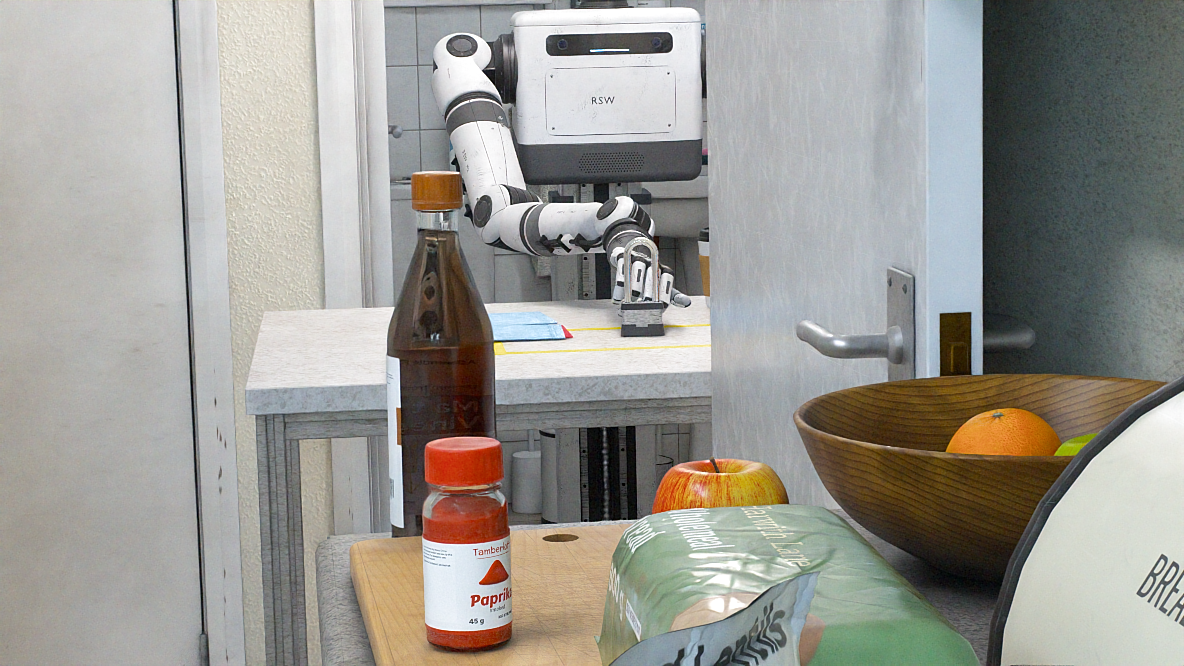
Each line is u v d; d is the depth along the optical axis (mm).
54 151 3645
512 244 3460
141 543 3744
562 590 1308
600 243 3276
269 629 2759
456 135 3621
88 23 3626
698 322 3160
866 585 897
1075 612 1053
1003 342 1701
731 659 683
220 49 3656
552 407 2758
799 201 2024
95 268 3677
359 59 3710
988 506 1300
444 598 1183
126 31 3635
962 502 1305
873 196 1770
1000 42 2045
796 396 2068
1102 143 1802
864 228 1801
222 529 3740
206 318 3693
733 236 2327
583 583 1322
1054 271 1927
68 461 3712
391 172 5811
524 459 5812
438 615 1187
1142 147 1719
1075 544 1085
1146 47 1703
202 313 3693
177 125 3664
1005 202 2050
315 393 2717
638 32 3687
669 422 2774
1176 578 980
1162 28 1671
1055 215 1919
